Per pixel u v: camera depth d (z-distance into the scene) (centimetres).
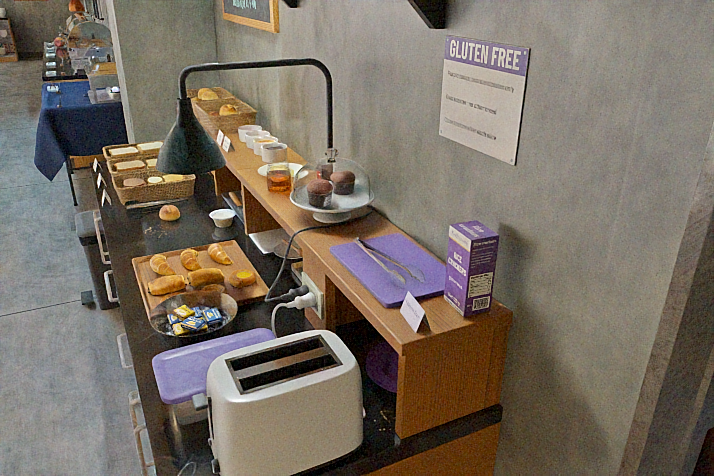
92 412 243.5
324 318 134.6
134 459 220.2
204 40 279.9
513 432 116.5
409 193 137.3
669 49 72.0
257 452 94.0
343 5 151.1
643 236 80.3
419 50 122.6
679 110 72.2
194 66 136.2
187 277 160.4
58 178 518.8
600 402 93.4
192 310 135.3
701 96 69.4
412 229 139.1
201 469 102.2
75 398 251.4
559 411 102.8
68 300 326.4
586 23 82.6
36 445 226.3
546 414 106.2
